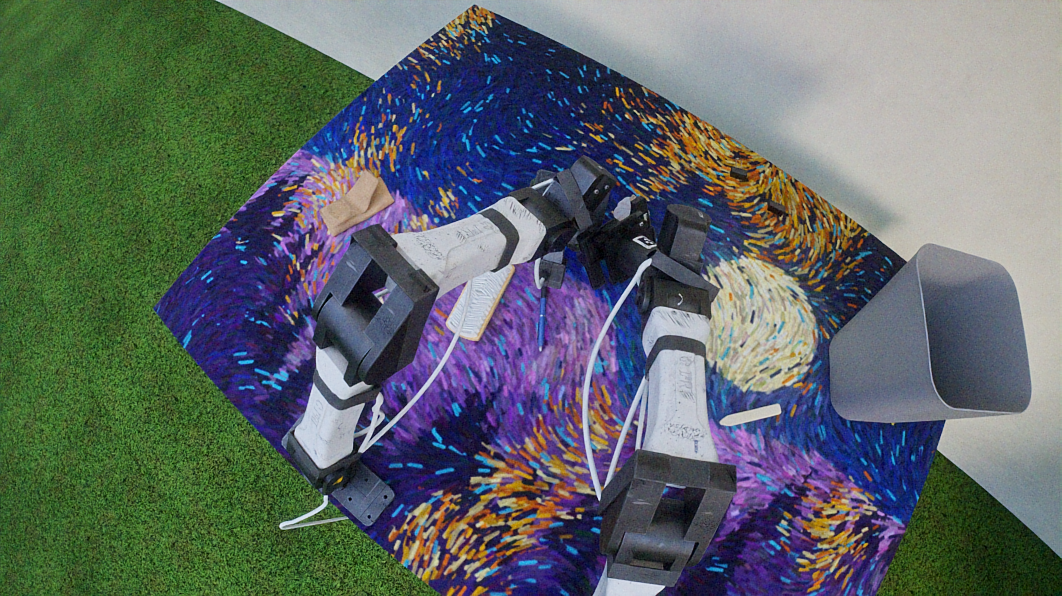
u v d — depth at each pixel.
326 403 0.492
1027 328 0.912
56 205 1.913
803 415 0.757
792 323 0.816
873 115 0.873
